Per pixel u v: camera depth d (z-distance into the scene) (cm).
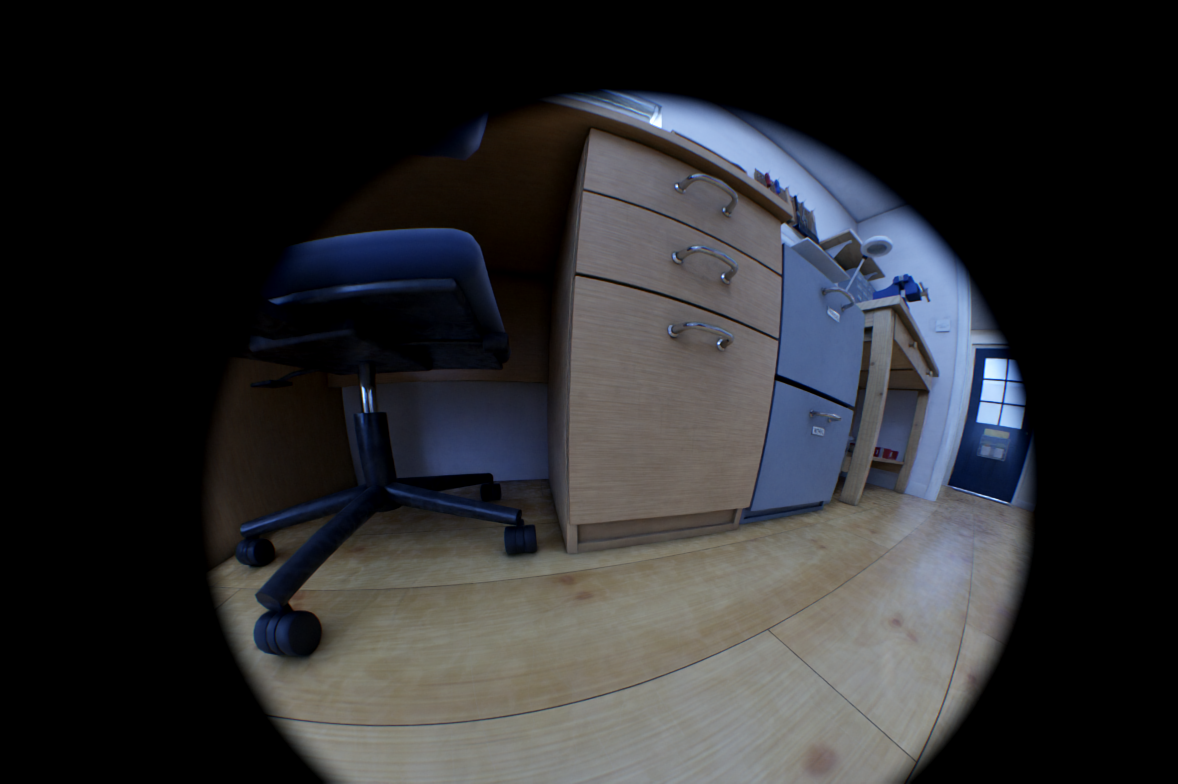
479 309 23.7
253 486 26.0
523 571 33.2
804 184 73.1
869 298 98.9
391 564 30.2
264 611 15.0
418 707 13.1
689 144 17.9
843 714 13.0
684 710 15.7
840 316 43.3
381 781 7.3
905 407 108.1
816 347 43.4
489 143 16.1
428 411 66.8
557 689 17.2
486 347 28.1
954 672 12.4
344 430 55.6
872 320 58.4
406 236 12.4
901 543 44.5
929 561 35.1
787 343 40.1
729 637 23.2
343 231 23.3
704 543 44.9
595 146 17.0
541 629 23.5
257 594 10.7
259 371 24.3
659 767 11.5
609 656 20.9
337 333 15.8
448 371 58.9
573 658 20.4
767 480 50.5
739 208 25.8
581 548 39.4
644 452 35.5
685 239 25.9
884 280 96.1
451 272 15.8
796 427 48.6
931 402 92.3
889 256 85.9
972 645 14.2
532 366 66.8
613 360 29.4
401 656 17.1
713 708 15.7
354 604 21.3
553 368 50.6
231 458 20.8
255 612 14.2
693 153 18.9
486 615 24.3
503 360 48.5
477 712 14.1
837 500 82.8
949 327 70.5
